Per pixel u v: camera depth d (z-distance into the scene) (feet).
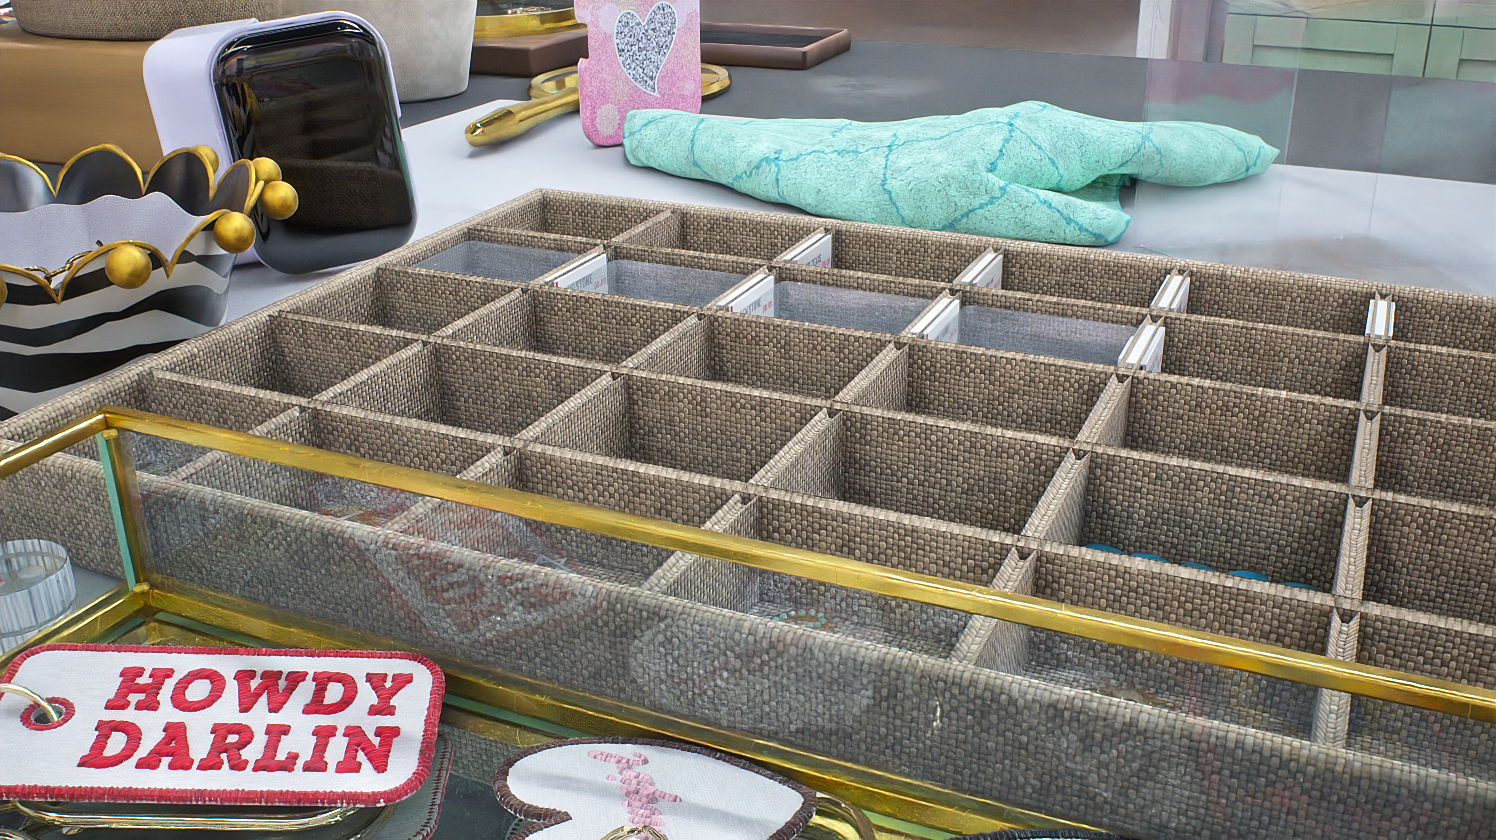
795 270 1.393
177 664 0.828
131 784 0.738
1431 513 0.910
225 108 1.578
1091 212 1.751
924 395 1.209
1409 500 0.924
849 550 0.922
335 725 0.791
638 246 1.473
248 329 1.259
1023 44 11.637
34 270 1.354
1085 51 11.450
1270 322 1.369
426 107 2.676
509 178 2.145
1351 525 0.895
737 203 1.993
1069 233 1.745
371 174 1.659
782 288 1.407
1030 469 1.019
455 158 2.274
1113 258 1.414
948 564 0.894
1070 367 1.144
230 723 0.784
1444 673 0.785
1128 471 0.988
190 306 1.270
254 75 1.572
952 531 0.896
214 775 0.750
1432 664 0.786
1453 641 0.776
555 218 1.674
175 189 1.470
